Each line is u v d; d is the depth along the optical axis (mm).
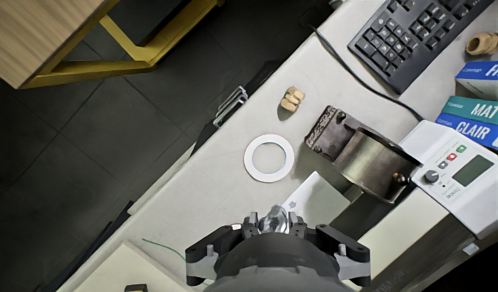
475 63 545
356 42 531
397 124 594
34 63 508
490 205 462
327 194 569
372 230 517
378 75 553
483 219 469
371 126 592
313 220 585
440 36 523
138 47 1224
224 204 629
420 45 533
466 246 515
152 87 1419
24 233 1619
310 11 1353
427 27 521
